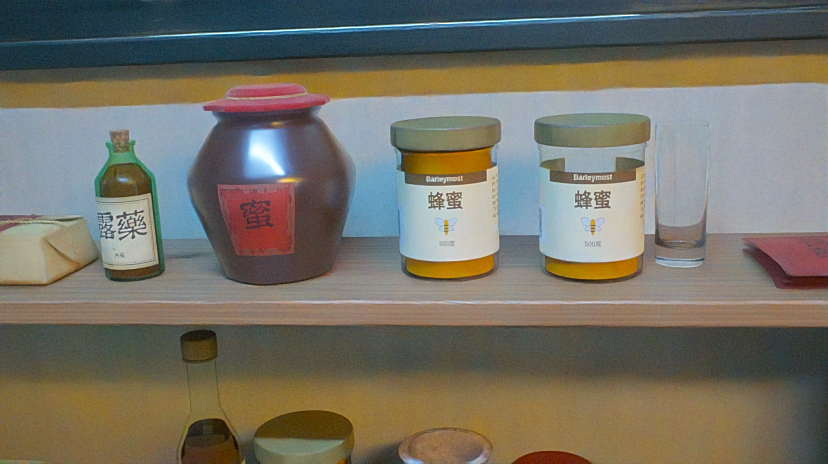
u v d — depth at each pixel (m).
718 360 0.815
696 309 0.604
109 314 0.665
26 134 0.856
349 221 0.832
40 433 0.931
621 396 0.836
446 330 0.844
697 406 0.828
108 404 0.912
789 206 0.775
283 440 0.739
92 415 0.918
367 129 0.810
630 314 0.611
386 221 0.827
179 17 0.816
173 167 0.843
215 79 0.818
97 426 0.920
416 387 0.862
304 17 0.801
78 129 0.847
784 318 0.597
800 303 0.594
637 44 0.733
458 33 0.750
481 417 0.860
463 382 0.854
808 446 0.822
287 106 0.652
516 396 0.850
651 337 0.819
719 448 0.834
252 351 0.876
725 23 0.719
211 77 0.818
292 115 0.662
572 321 0.618
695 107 0.766
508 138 0.794
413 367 0.857
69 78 0.837
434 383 0.858
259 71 0.811
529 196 0.804
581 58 0.770
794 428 0.820
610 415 0.841
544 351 0.836
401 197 0.675
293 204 0.649
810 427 0.818
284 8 0.801
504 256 0.737
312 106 0.675
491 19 0.779
